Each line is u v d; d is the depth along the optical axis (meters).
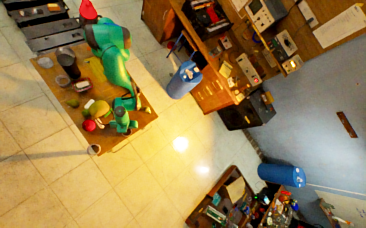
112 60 0.646
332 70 1.516
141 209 1.873
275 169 2.469
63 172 1.644
